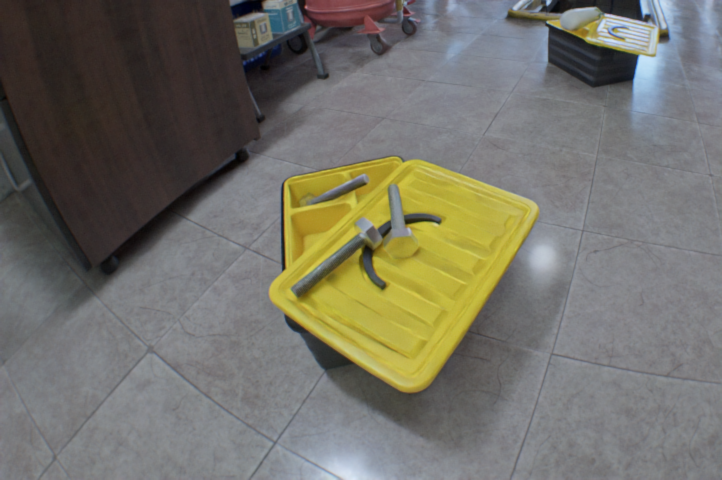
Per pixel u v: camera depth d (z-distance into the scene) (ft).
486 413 1.587
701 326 1.846
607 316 1.991
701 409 1.449
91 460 1.093
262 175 3.183
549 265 2.333
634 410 1.517
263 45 3.883
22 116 1.452
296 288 1.515
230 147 3.088
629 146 3.385
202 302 2.075
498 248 1.783
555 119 3.820
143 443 1.271
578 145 3.425
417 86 4.546
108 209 2.083
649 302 2.034
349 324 1.464
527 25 6.523
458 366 1.803
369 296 1.574
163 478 1.150
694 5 8.435
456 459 1.403
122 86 2.088
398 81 4.687
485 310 2.086
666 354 1.742
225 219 2.719
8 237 2.320
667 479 1.202
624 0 14.695
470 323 1.463
